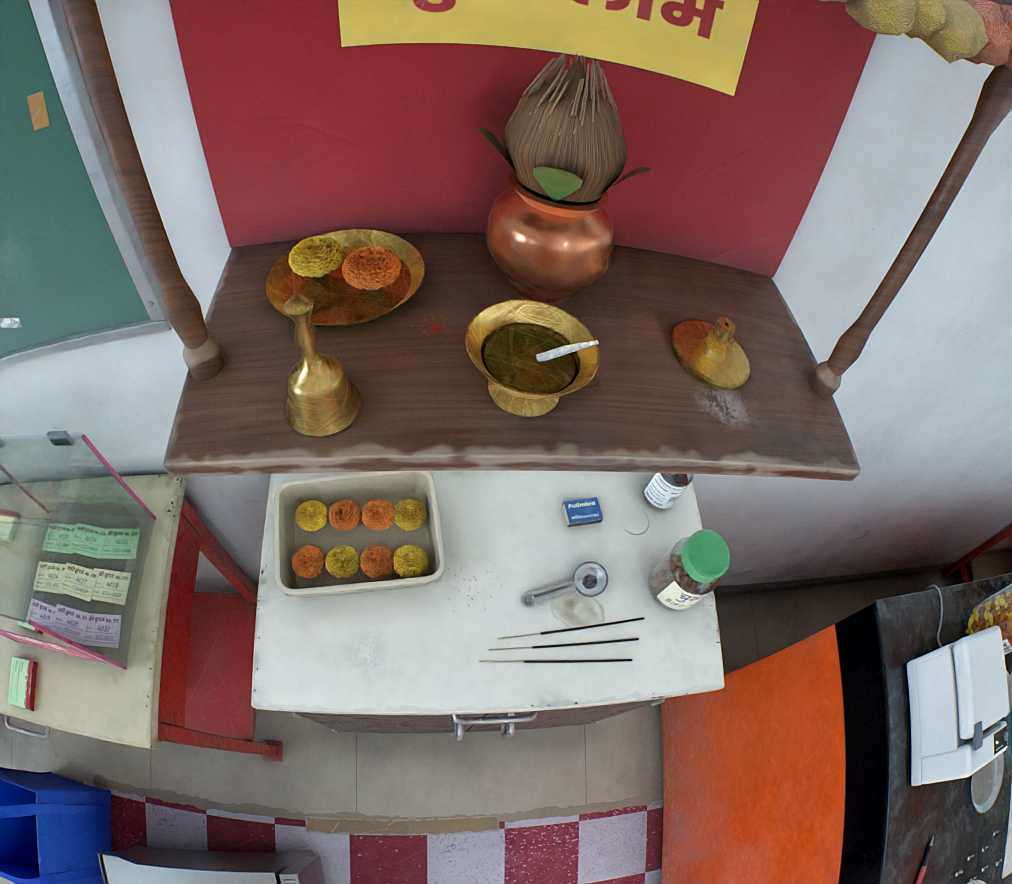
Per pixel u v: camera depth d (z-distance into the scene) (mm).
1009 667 486
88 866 1057
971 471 773
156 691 697
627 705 892
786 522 1045
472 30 249
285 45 253
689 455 347
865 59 168
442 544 700
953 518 1029
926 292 393
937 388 552
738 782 899
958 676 394
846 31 153
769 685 850
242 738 1181
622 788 1316
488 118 327
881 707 517
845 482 867
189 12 206
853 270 410
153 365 606
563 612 713
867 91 202
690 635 695
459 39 257
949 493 884
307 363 313
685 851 1061
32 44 179
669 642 692
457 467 357
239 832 1269
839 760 590
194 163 358
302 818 1295
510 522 767
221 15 216
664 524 764
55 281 436
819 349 545
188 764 1345
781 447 352
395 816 1302
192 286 497
